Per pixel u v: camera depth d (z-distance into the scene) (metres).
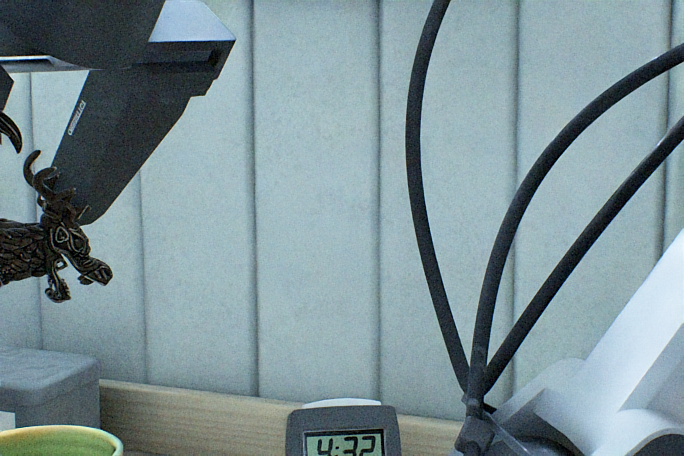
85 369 0.860
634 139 0.755
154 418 0.907
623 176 0.761
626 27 0.747
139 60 0.464
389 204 0.825
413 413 0.841
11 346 0.970
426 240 0.507
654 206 0.757
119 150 0.494
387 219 0.828
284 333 0.872
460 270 0.813
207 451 0.893
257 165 0.861
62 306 0.944
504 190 0.793
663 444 0.394
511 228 0.476
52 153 0.927
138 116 0.486
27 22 0.415
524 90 0.778
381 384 0.850
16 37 0.418
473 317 0.814
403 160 0.817
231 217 0.875
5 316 0.968
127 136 0.491
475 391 0.457
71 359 0.875
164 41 0.464
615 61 0.753
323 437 0.740
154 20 0.433
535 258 0.791
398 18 0.803
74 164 0.503
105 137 0.487
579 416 0.433
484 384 0.460
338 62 0.825
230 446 0.885
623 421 0.409
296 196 0.852
